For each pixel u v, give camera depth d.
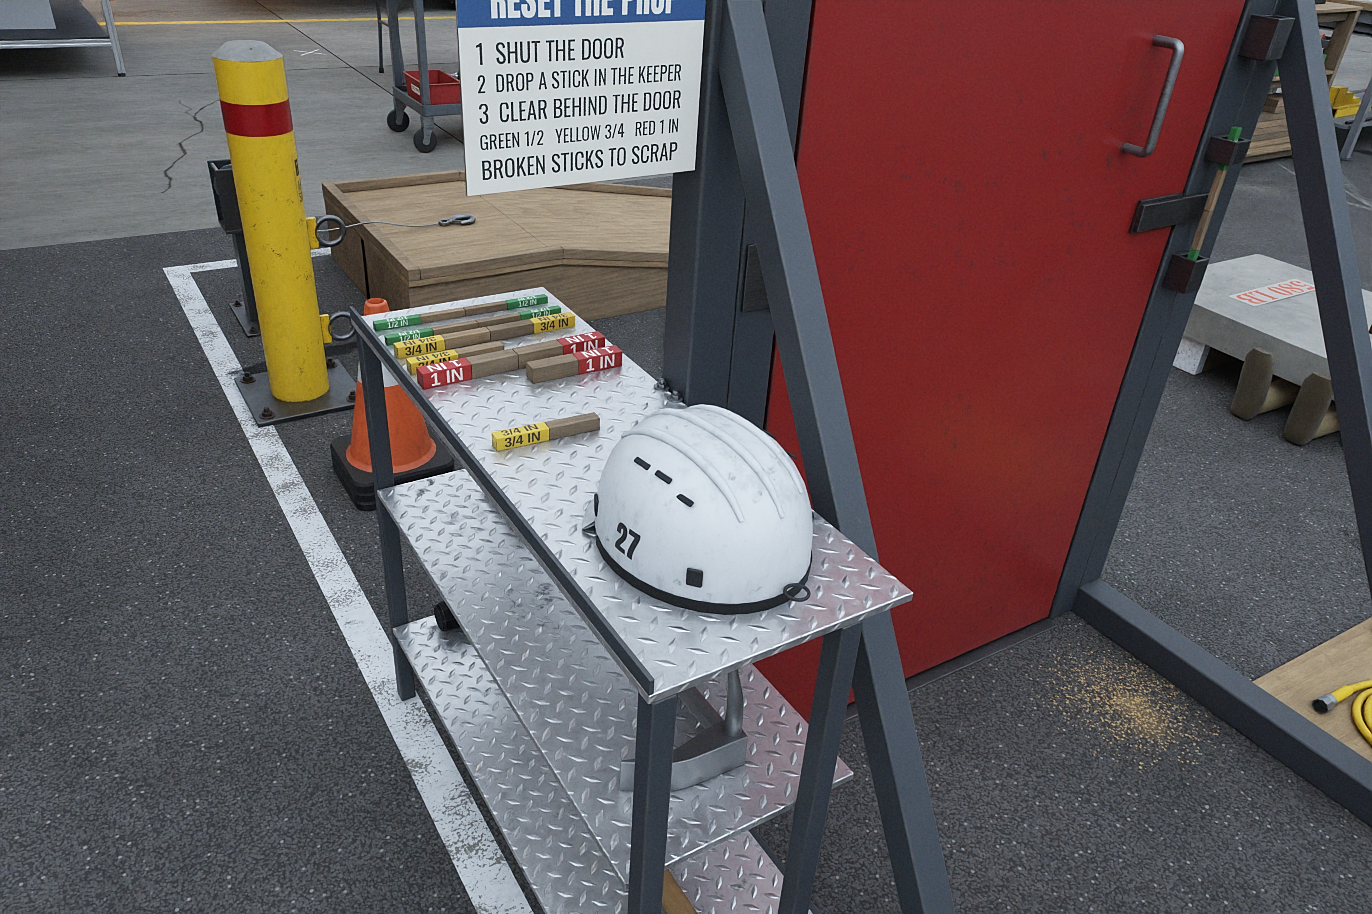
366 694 2.119
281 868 1.766
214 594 2.360
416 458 2.714
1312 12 1.788
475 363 1.519
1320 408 3.170
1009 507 2.122
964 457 1.953
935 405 1.830
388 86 6.776
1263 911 1.811
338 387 3.200
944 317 1.729
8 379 3.154
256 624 2.282
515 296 1.806
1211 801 2.012
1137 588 2.580
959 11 1.436
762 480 1.084
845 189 1.479
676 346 1.493
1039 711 2.190
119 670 2.142
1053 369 1.969
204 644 2.219
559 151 1.218
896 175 1.519
